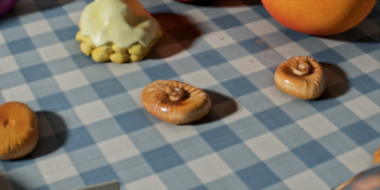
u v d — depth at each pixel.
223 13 0.577
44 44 0.500
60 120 0.419
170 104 0.429
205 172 0.394
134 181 0.378
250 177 0.394
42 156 0.385
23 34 0.509
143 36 0.489
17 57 0.478
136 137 0.415
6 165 0.371
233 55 0.517
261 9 0.592
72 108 0.432
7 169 0.368
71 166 0.381
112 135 0.413
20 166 0.373
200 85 0.476
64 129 0.411
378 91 0.493
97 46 0.478
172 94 0.439
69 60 0.484
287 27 0.544
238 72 0.497
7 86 0.443
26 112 0.398
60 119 0.420
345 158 0.420
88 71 0.474
